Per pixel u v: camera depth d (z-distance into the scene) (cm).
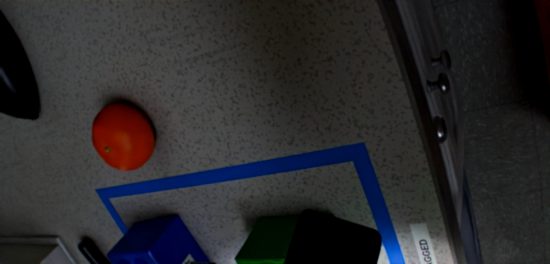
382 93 26.0
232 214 36.0
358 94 26.6
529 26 98.0
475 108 114.5
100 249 47.5
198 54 29.5
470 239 117.6
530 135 111.4
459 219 70.6
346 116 27.7
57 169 43.0
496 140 116.3
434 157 27.4
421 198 28.5
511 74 105.9
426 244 30.2
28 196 48.7
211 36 28.5
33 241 53.3
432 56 74.8
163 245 36.1
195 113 32.1
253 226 35.7
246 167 32.8
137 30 30.4
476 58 107.9
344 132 28.3
